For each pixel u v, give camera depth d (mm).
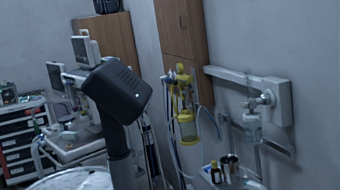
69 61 4202
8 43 3934
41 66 4103
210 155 2289
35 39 4024
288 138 1425
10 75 4006
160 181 3609
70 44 4168
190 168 2767
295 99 1324
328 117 1180
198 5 1868
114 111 623
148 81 3399
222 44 1771
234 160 1667
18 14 3913
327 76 1141
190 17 1866
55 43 4108
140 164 2954
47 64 3307
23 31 3965
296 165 1417
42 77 4131
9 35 3922
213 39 1854
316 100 1217
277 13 1307
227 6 1639
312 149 1298
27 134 3742
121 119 626
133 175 733
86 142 2671
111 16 3398
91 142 2668
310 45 1182
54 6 4027
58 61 4158
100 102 621
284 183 1532
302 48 1222
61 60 4168
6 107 3642
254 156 1730
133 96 627
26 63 4040
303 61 1233
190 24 1874
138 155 2930
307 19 1167
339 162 1179
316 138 1263
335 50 1083
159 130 3438
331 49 1098
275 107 1356
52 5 4018
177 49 2127
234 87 1756
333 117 1158
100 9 3536
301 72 1256
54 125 3286
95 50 2807
